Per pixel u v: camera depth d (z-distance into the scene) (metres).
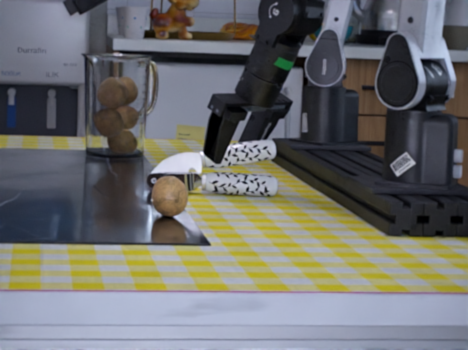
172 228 1.473
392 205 1.487
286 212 1.649
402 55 1.561
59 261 1.268
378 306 1.178
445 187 1.562
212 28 3.946
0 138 2.452
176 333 1.164
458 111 3.513
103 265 1.257
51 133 3.709
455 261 1.350
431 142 1.577
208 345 1.179
